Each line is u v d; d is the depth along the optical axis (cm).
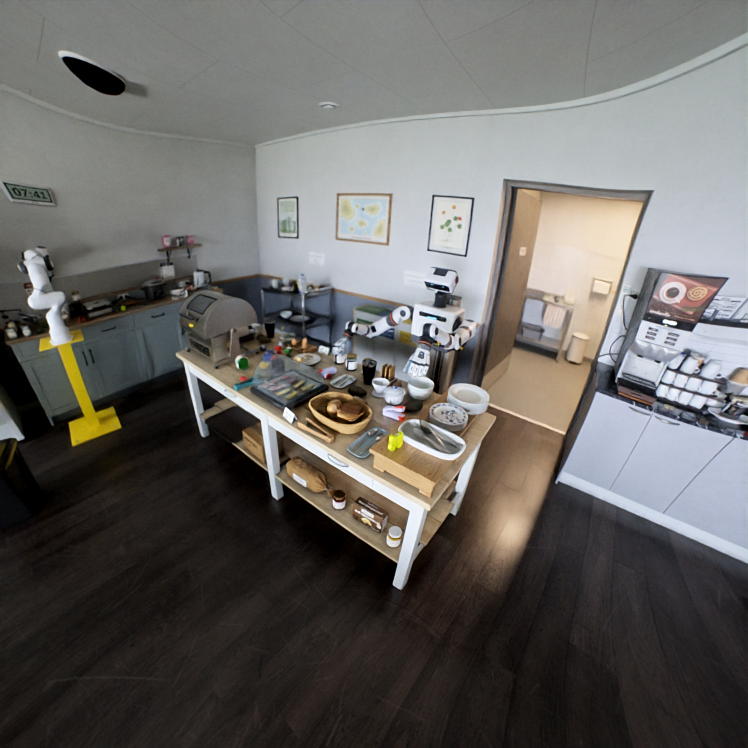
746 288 161.1
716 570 162.2
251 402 177.2
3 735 104.4
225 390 202.3
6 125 216.5
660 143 161.7
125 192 284.6
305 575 165.7
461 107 211.0
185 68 164.1
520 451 266.5
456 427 145.8
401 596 156.4
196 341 217.9
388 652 129.8
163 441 257.4
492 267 266.2
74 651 119.2
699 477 161.7
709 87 150.1
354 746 99.1
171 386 339.5
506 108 199.6
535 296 441.4
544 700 111.1
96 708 106.0
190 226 356.5
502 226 254.3
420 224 287.6
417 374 138.3
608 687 115.6
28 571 146.4
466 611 147.5
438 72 160.7
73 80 188.1
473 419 159.0
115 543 167.2
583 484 219.9
